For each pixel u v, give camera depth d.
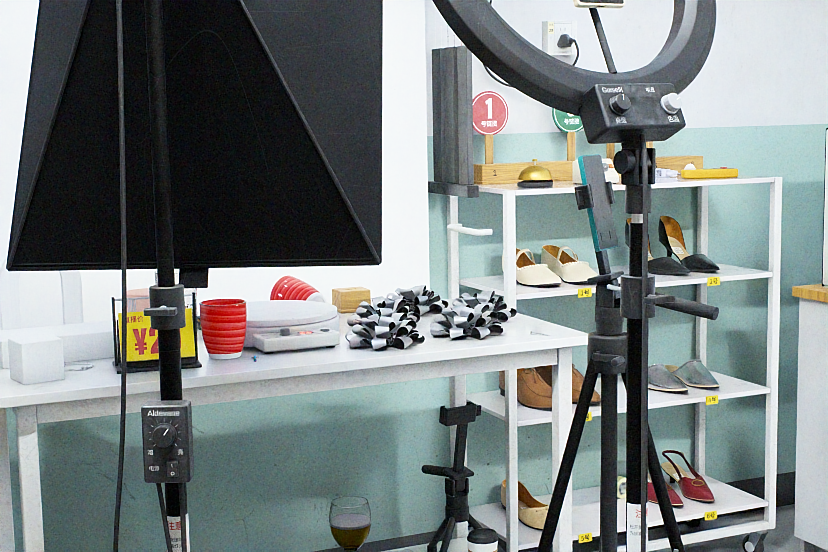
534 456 3.404
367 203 1.710
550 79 1.502
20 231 1.690
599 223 2.072
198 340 2.482
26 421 2.070
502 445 3.359
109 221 1.683
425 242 3.105
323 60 1.686
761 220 3.619
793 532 3.541
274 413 3.088
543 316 3.364
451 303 2.882
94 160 1.645
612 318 2.082
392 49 3.012
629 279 1.540
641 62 3.397
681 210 3.504
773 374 3.262
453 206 3.169
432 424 3.267
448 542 2.724
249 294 2.938
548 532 2.096
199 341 2.471
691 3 1.668
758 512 3.717
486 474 3.350
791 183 3.647
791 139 3.628
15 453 2.849
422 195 3.087
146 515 2.988
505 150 3.261
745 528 3.284
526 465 3.397
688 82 1.617
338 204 1.669
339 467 3.175
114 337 2.210
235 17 1.561
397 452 3.236
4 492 2.531
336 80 1.704
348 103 1.720
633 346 1.557
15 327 2.421
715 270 3.280
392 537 3.259
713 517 3.237
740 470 3.694
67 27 1.636
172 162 1.643
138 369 2.189
